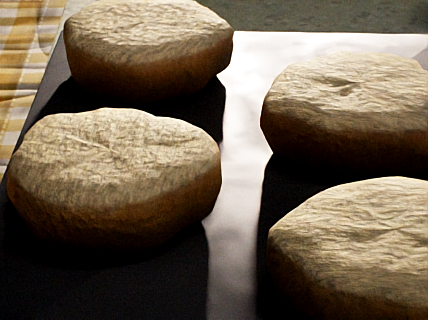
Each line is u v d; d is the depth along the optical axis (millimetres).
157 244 386
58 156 396
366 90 440
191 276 378
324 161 427
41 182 382
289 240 352
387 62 464
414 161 425
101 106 485
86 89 487
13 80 527
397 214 365
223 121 473
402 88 442
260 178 433
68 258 387
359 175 431
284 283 350
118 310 362
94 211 374
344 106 429
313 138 424
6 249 392
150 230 381
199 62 481
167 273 380
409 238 353
